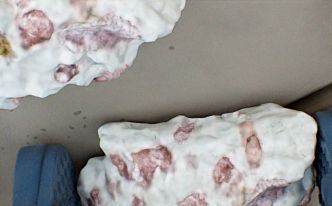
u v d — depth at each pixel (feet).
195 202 0.558
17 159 0.587
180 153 0.567
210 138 0.565
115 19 0.434
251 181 0.552
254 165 0.550
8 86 0.438
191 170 0.561
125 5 0.437
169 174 0.566
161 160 0.569
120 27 0.437
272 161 0.548
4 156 0.642
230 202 0.550
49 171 0.568
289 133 0.556
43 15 0.415
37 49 0.427
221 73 0.589
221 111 0.619
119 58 0.464
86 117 0.615
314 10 0.550
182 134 0.576
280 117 0.567
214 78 0.592
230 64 0.583
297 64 0.587
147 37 0.445
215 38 0.564
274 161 0.548
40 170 0.569
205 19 0.550
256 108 0.595
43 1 0.415
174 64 0.580
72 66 0.445
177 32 0.557
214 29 0.557
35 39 0.422
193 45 0.567
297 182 0.575
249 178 0.553
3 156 0.642
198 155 0.564
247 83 0.598
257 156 0.549
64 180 0.588
